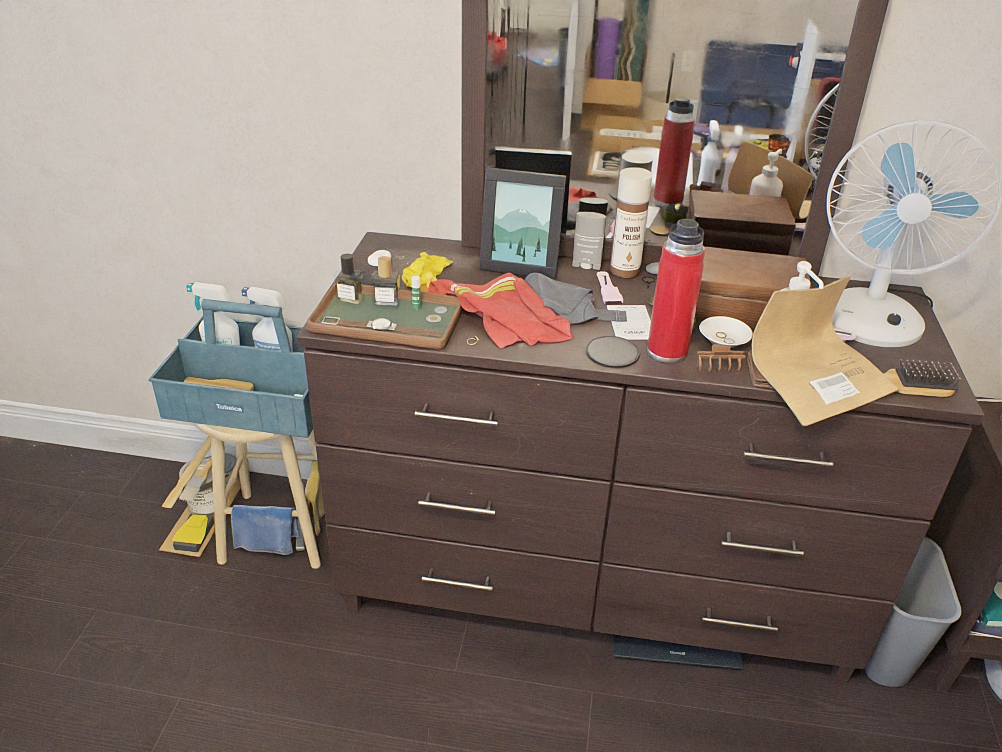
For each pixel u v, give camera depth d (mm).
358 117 1843
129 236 2119
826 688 1938
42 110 1958
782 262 1700
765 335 1516
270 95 1847
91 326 2307
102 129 1961
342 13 1721
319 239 2033
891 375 1519
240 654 1981
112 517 2332
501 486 1733
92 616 2056
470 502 1773
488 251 1808
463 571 1898
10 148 2031
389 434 1704
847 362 1527
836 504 1616
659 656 1979
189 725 1826
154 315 2248
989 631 1871
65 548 2234
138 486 2436
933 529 2026
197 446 2480
